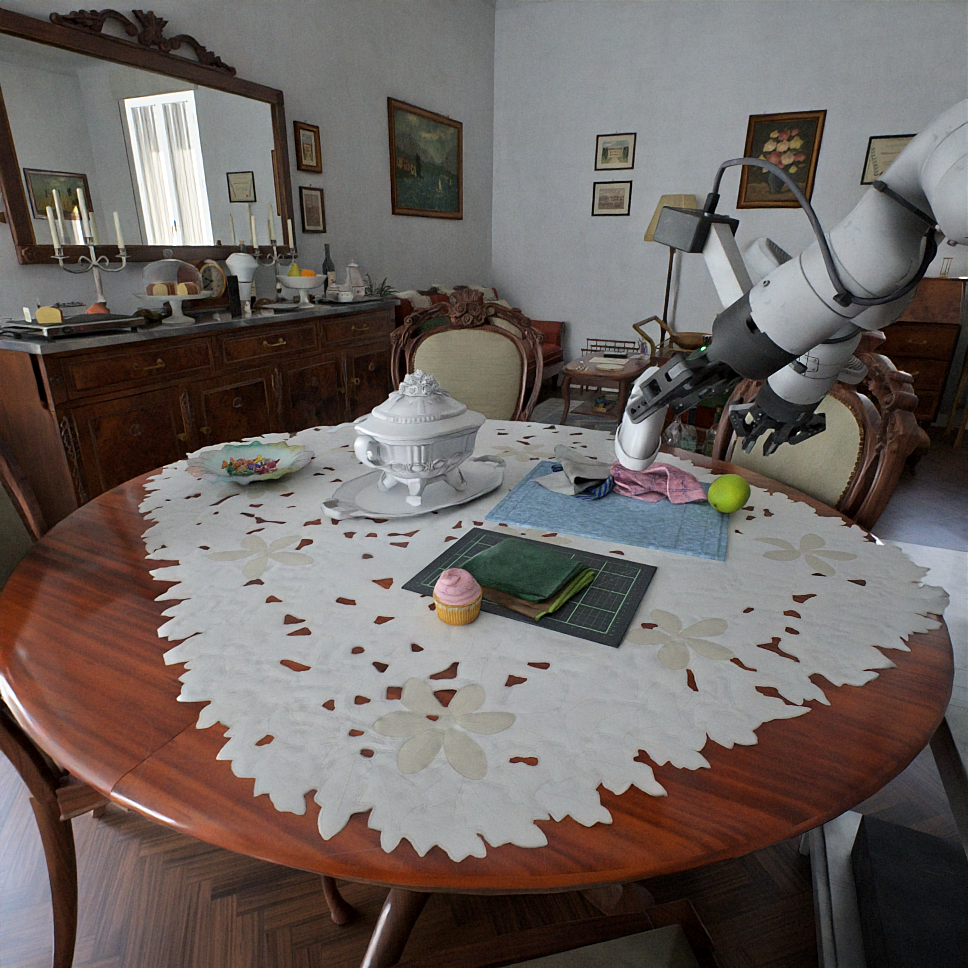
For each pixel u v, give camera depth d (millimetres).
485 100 5191
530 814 521
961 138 417
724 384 632
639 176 5000
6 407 2187
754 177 4652
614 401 4469
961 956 924
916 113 4142
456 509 1119
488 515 1085
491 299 5385
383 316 3583
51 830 969
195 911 1229
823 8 4184
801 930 1204
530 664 709
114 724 616
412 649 733
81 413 2140
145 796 538
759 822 517
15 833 1388
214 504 1135
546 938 751
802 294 510
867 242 468
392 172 4217
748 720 626
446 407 1106
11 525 1101
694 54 4583
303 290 3132
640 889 1198
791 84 4387
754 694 662
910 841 1102
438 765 569
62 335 2158
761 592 858
